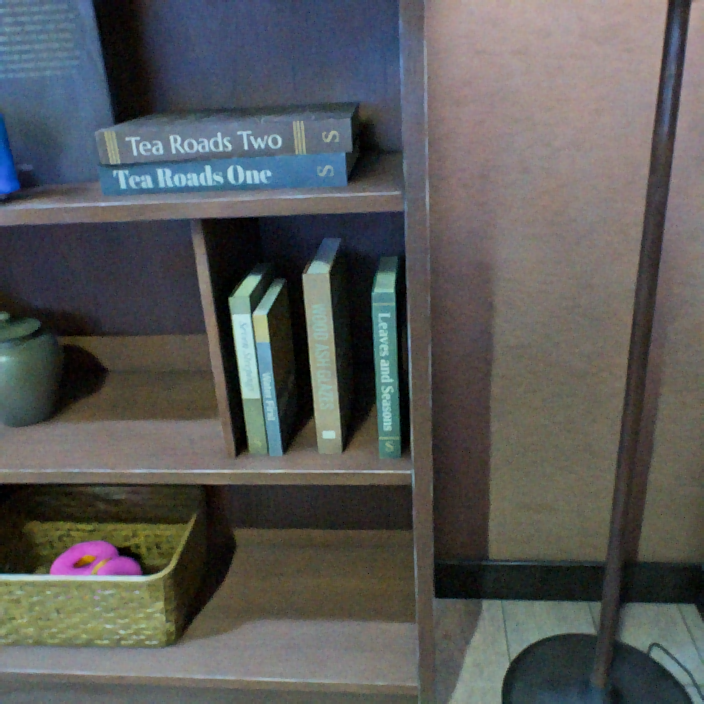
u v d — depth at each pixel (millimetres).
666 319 1039
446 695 1094
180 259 1052
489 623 1221
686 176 955
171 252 1049
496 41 909
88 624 1106
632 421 840
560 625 1208
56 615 1035
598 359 1075
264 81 939
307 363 1104
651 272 765
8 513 1177
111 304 1093
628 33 891
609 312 1043
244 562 1223
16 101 816
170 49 933
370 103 938
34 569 1228
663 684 1061
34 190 828
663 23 883
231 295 810
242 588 1165
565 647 1134
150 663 1033
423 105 660
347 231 1012
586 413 1114
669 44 676
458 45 915
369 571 1184
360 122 949
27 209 742
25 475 887
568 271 1023
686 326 1041
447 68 927
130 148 744
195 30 921
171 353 1119
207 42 925
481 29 905
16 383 940
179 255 1050
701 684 1085
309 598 1135
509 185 981
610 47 900
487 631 1205
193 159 745
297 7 898
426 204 698
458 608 1257
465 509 1209
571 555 1228
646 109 925
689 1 659
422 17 630
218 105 957
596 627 1200
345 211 712
